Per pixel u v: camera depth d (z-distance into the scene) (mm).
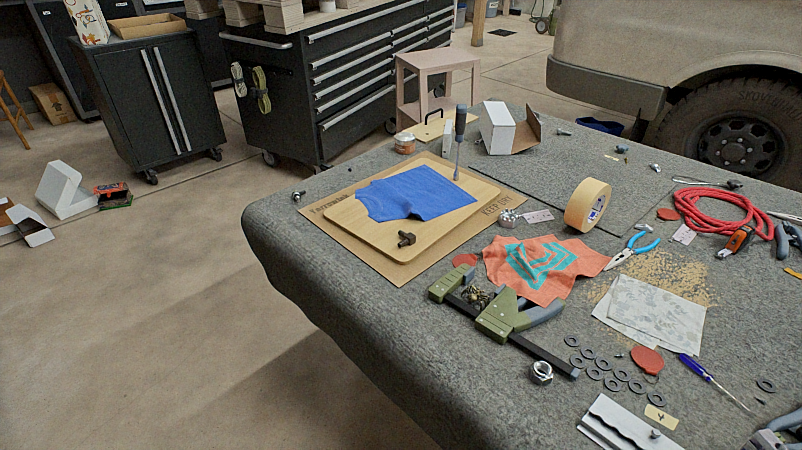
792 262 1011
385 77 2990
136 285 2068
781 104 2075
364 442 1472
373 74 2852
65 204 2480
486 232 1100
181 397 1606
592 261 1010
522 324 832
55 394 1621
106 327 1868
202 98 2744
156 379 1666
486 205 1185
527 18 6590
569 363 791
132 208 2577
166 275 2122
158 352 1764
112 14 3301
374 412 1556
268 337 1821
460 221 1110
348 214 1135
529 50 5228
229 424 1523
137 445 1469
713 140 2366
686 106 2359
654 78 2405
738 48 2088
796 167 2138
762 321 872
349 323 938
